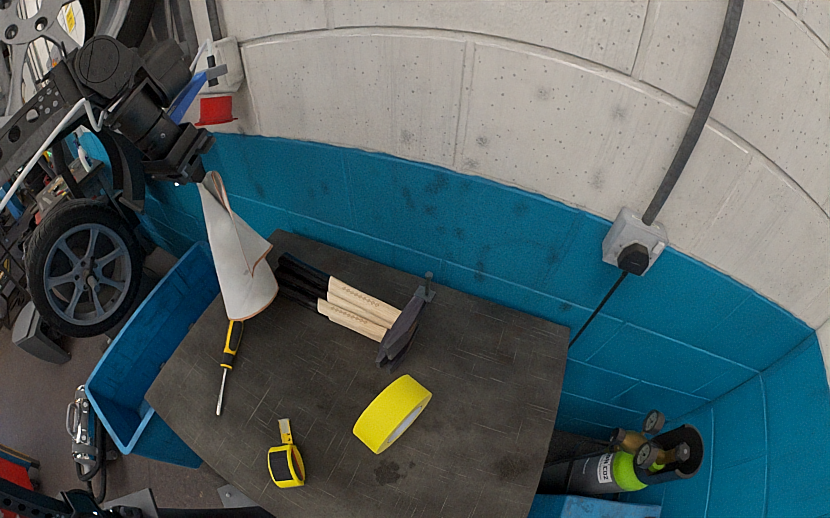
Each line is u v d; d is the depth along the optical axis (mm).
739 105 179
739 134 202
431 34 334
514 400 502
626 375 680
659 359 571
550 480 796
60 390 1042
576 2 222
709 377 516
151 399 462
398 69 391
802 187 155
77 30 474
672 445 427
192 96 285
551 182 424
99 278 914
